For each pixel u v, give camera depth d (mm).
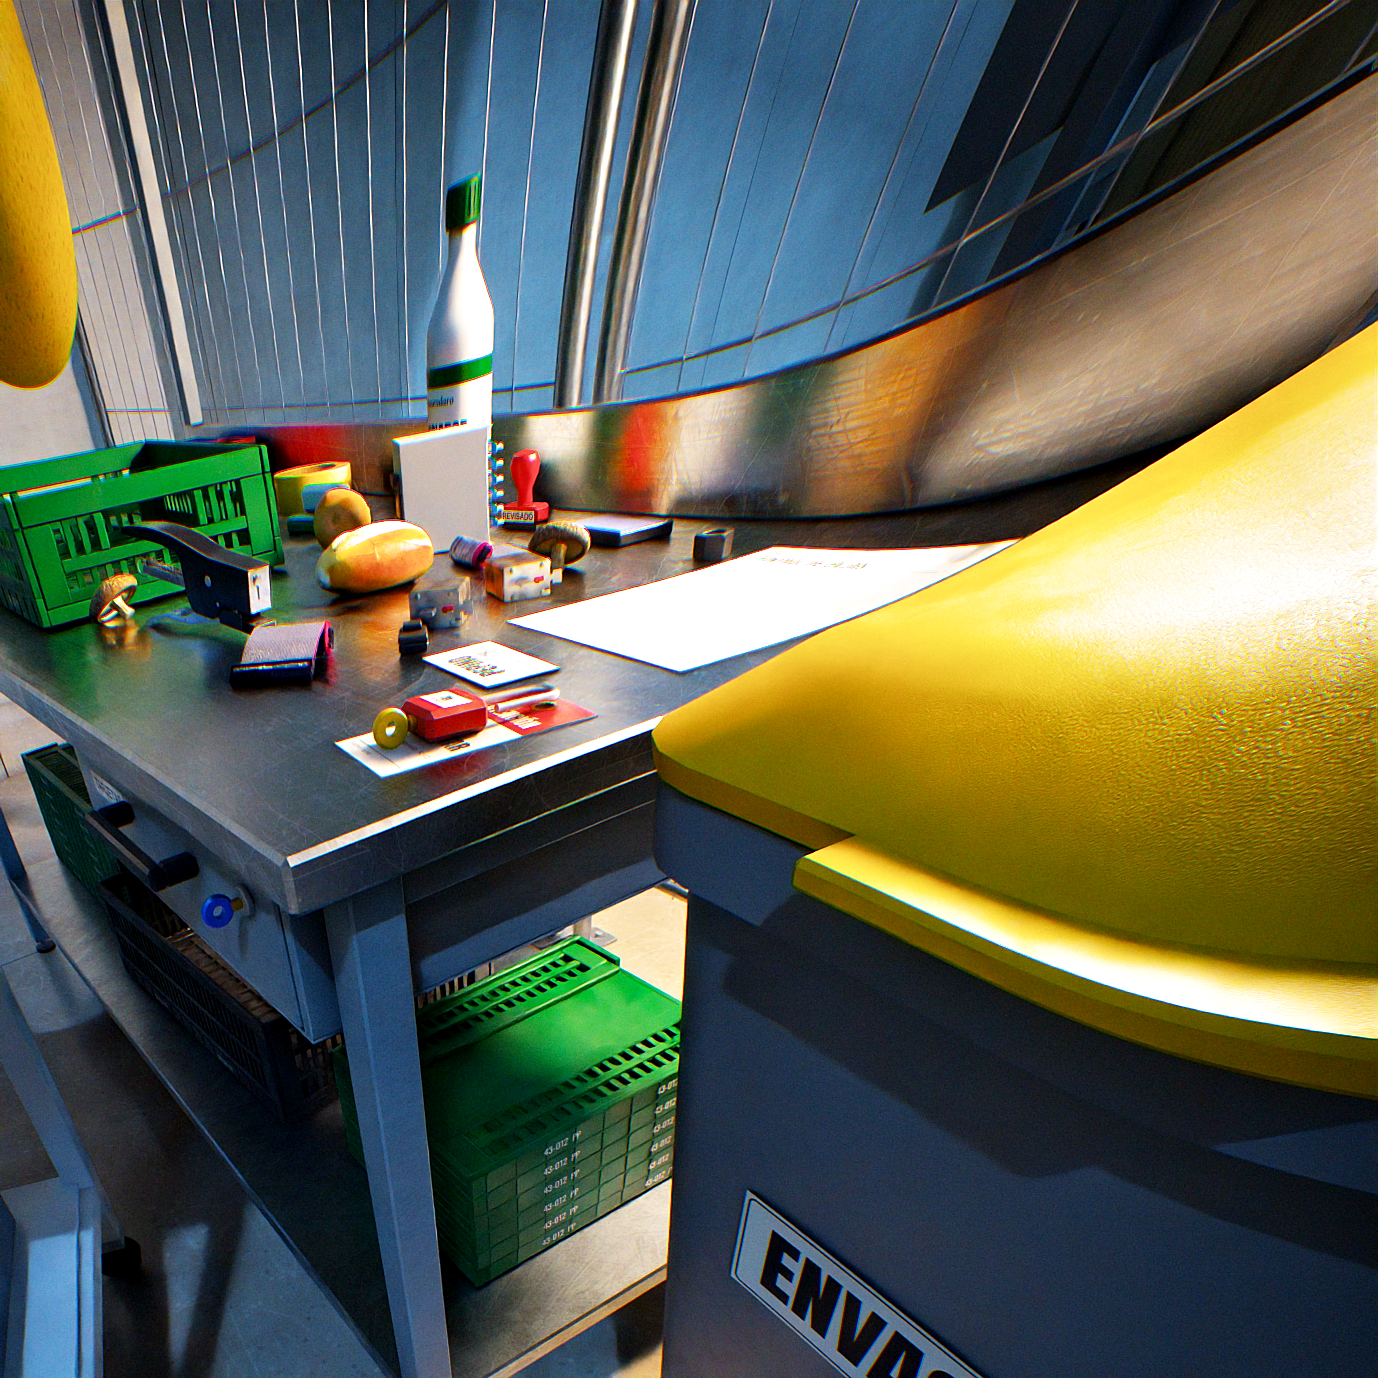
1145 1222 334
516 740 555
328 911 578
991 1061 357
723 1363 671
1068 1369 392
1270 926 264
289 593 949
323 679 699
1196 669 307
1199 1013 249
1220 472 405
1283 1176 299
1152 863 283
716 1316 649
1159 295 711
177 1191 1550
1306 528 345
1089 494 704
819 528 845
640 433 980
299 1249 1149
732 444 906
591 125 1234
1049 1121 346
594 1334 1234
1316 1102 272
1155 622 332
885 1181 441
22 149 393
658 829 462
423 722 551
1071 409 736
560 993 1166
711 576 783
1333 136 678
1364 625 296
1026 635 354
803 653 399
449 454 944
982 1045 339
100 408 2775
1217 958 264
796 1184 504
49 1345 1065
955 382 774
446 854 529
